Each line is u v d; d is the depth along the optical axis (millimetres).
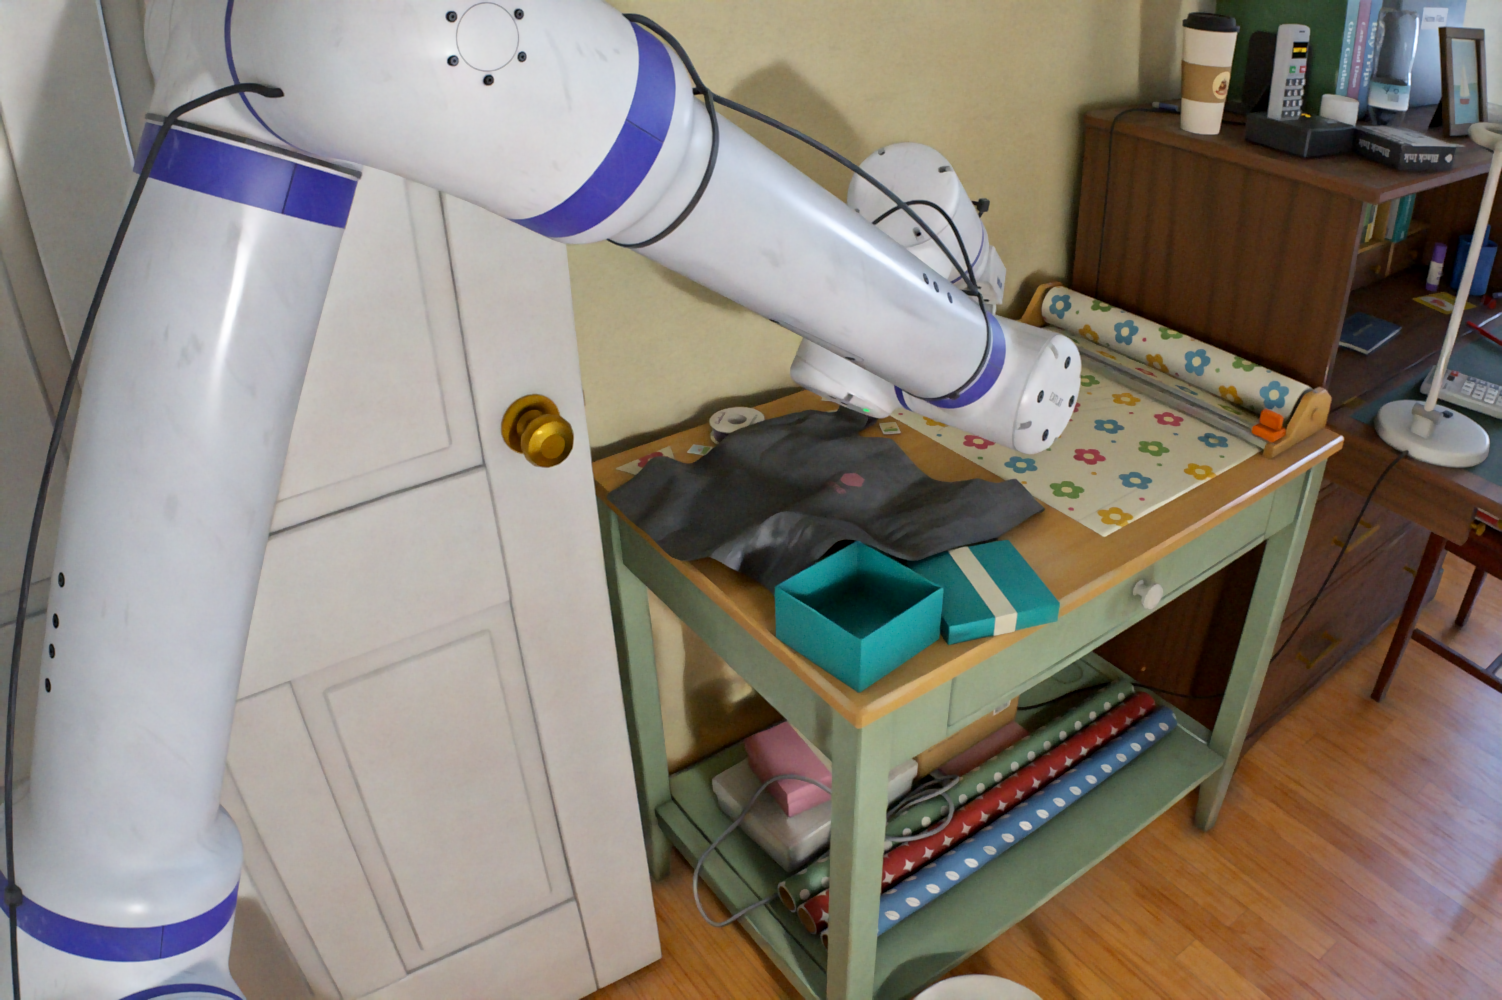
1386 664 1893
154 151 448
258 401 508
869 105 1357
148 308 468
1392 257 1875
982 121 1483
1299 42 1289
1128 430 1331
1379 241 1819
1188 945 1511
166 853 546
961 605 999
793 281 596
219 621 532
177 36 456
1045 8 1457
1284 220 1331
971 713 1063
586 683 1210
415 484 990
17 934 512
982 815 1484
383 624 1027
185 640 517
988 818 1487
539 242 945
